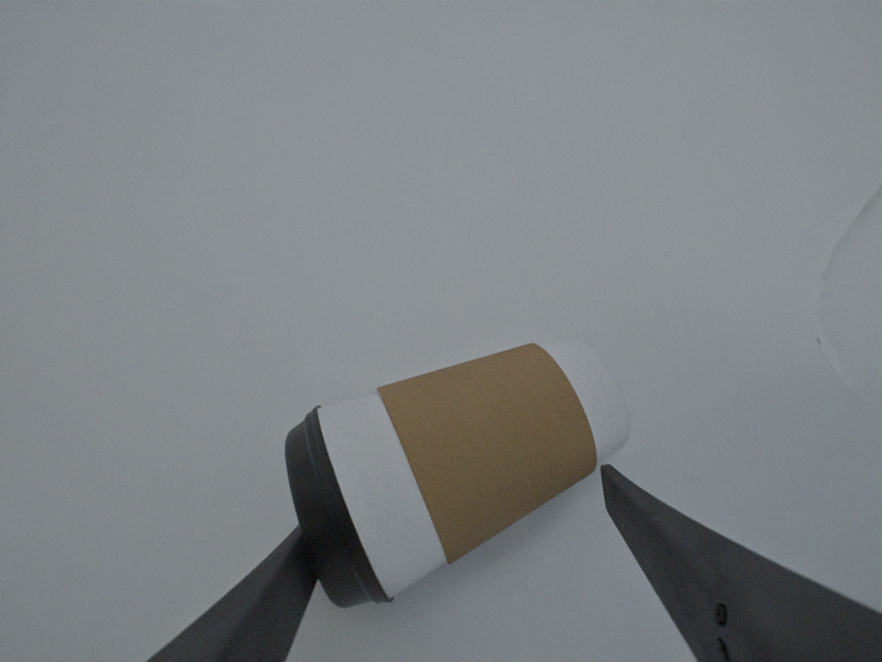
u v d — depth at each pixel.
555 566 0.201
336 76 0.284
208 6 0.306
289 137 0.273
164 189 0.266
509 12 0.293
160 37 0.299
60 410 0.231
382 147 0.268
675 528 0.125
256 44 0.294
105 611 0.204
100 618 0.203
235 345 0.237
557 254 0.244
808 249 0.239
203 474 0.219
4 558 0.212
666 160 0.258
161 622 0.201
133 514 0.215
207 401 0.229
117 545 0.211
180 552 0.209
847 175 0.250
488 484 0.160
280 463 0.219
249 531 0.211
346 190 0.261
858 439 0.211
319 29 0.296
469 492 0.158
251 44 0.295
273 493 0.215
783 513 0.204
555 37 0.286
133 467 0.221
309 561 0.161
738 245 0.241
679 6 0.289
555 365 0.176
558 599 0.198
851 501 0.204
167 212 0.261
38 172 0.273
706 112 0.266
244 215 0.259
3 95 0.291
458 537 0.161
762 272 0.236
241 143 0.273
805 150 0.256
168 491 0.217
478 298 0.239
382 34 0.293
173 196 0.264
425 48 0.288
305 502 0.152
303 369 0.232
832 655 0.079
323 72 0.286
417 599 0.200
